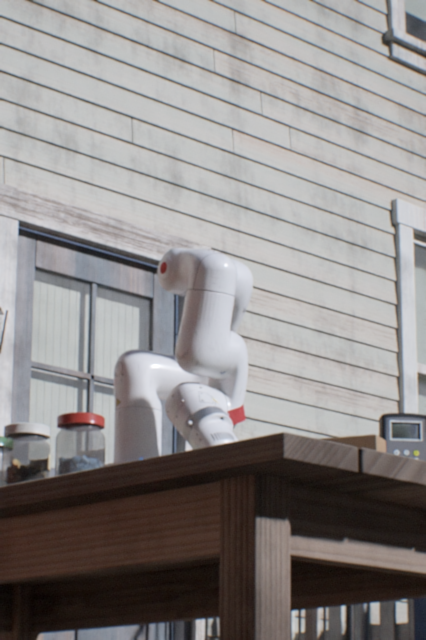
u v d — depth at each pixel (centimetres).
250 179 728.4
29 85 652.5
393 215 791.5
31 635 347.4
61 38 668.4
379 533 241.9
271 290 723.2
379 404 759.0
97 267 661.7
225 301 274.3
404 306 780.4
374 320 767.1
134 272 674.8
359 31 804.2
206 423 268.5
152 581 323.9
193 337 273.0
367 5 813.0
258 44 751.5
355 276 765.1
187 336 273.6
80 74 672.5
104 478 238.7
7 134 639.9
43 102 655.0
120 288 667.9
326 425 731.1
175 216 693.3
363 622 567.1
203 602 312.6
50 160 651.7
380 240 782.7
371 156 789.8
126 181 677.6
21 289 633.1
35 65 656.4
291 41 767.5
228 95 729.5
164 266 282.3
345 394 744.4
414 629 570.8
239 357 276.2
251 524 222.6
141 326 680.0
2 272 621.1
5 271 622.2
